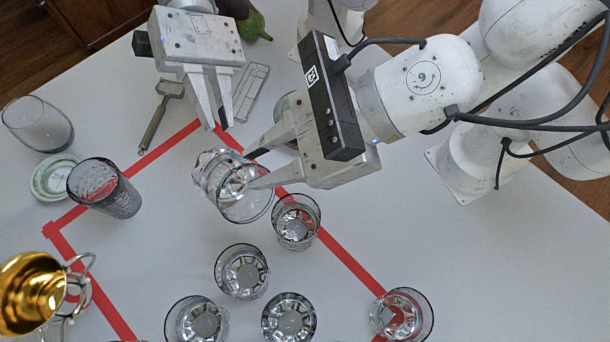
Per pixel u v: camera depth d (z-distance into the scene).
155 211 0.678
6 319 0.515
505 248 0.663
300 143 0.408
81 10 1.471
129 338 0.594
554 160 0.469
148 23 0.492
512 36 0.289
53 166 0.698
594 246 0.668
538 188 0.710
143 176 0.705
